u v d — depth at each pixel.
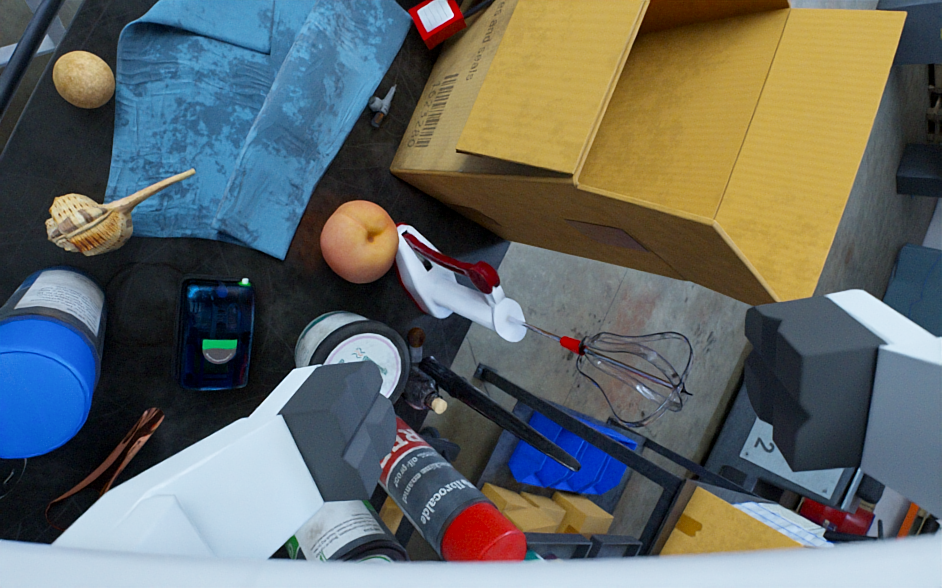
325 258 0.438
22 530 0.374
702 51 0.474
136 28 0.332
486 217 0.516
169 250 0.393
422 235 0.542
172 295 0.404
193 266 0.408
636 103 0.521
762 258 0.387
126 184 0.360
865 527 6.208
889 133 5.080
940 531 7.126
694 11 0.473
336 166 0.461
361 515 0.507
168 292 0.402
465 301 0.473
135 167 0.361
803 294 0.364
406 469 0.483
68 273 0.330
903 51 4.091
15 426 0.203
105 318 0.334
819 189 0.371
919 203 7.434
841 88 0.375
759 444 3.370
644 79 0.522
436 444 1.686
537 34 0.323
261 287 0.449
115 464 0.400
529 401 1.767
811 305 0.058
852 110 0.367
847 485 2.958
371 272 0.434
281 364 0.482
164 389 0.420
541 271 2.060
